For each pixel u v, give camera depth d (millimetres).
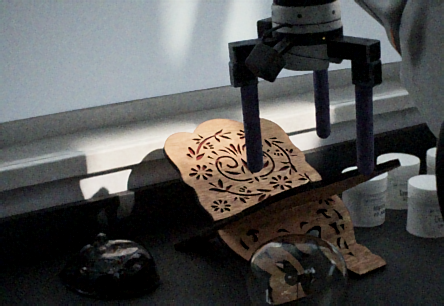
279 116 1257
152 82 1279
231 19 1339
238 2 1338
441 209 365
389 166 907
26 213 1044
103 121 1222
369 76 622
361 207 1145
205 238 1059
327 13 631
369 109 642
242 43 652
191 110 1315
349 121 1380
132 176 1143
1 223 1013
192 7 1286
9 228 1022
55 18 1147
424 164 1476
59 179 1049
